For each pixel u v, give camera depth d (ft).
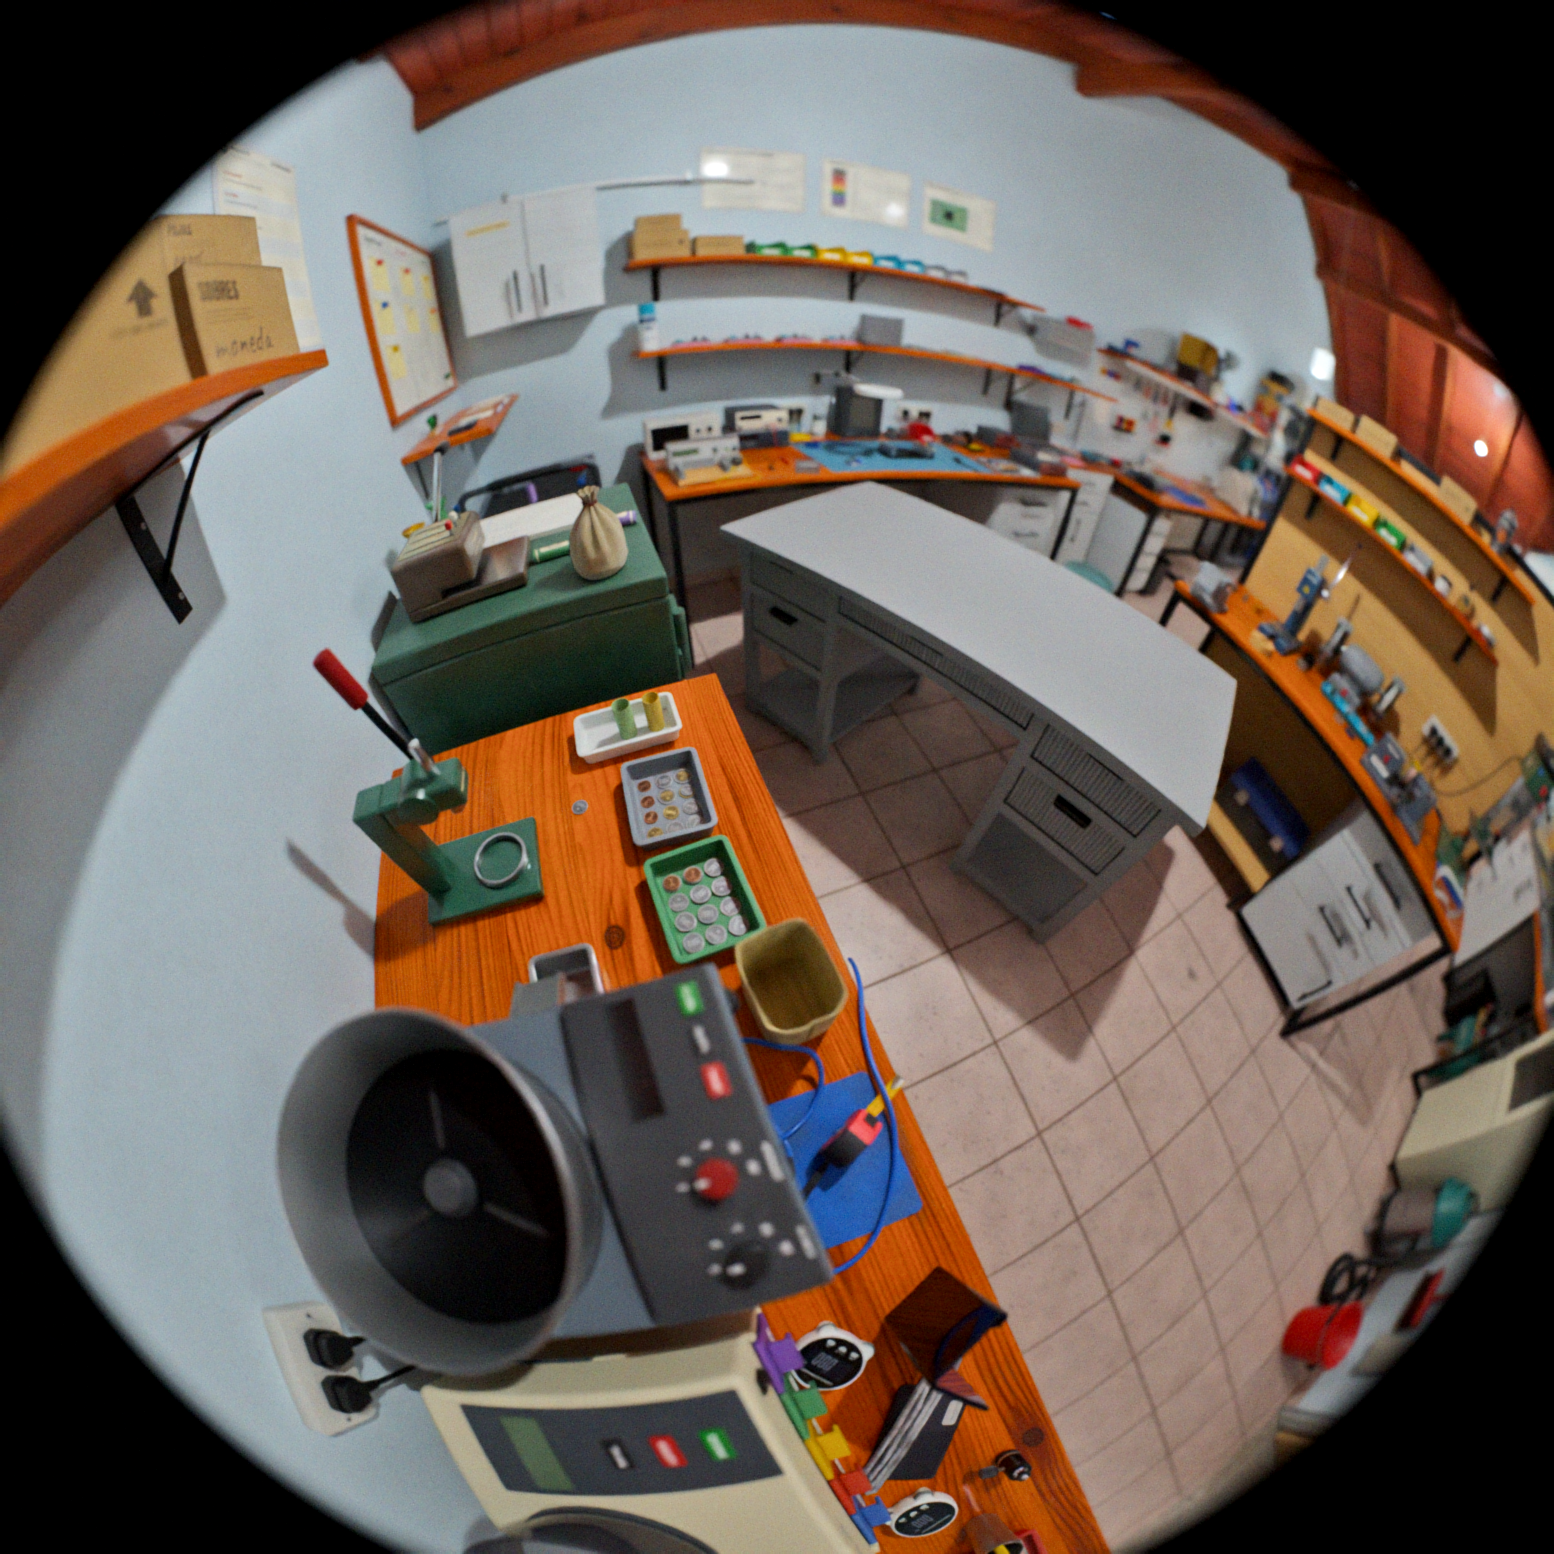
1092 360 6.055
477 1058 0.941
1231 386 6.482
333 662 1.100
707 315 4.637
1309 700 2.940
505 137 1.616
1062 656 3.190
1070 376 6.346
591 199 2.542
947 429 7.000
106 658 0.479
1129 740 2.705
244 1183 0.541
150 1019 0.486
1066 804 3.283
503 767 2.329
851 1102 1.465
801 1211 0.795
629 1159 0.846
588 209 2.641
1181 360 5.605
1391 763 2.153
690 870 1.972
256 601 1.222
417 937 1.771
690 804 2.171
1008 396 6.599
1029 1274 2.525
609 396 5.176
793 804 5.415
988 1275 2.584
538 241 2.774
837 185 3.250
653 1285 0.674
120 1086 0.305
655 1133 0.885
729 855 1.933
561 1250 0.696
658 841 1.973
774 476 5.012
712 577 8.140
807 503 4.668
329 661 1.085
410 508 2.963
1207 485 9.148
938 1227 1.185
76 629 0.347
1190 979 4.007
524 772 2.309
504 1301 0.595
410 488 2.954
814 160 2.883
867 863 4.986
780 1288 0.681
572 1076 0.981
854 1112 1.418
